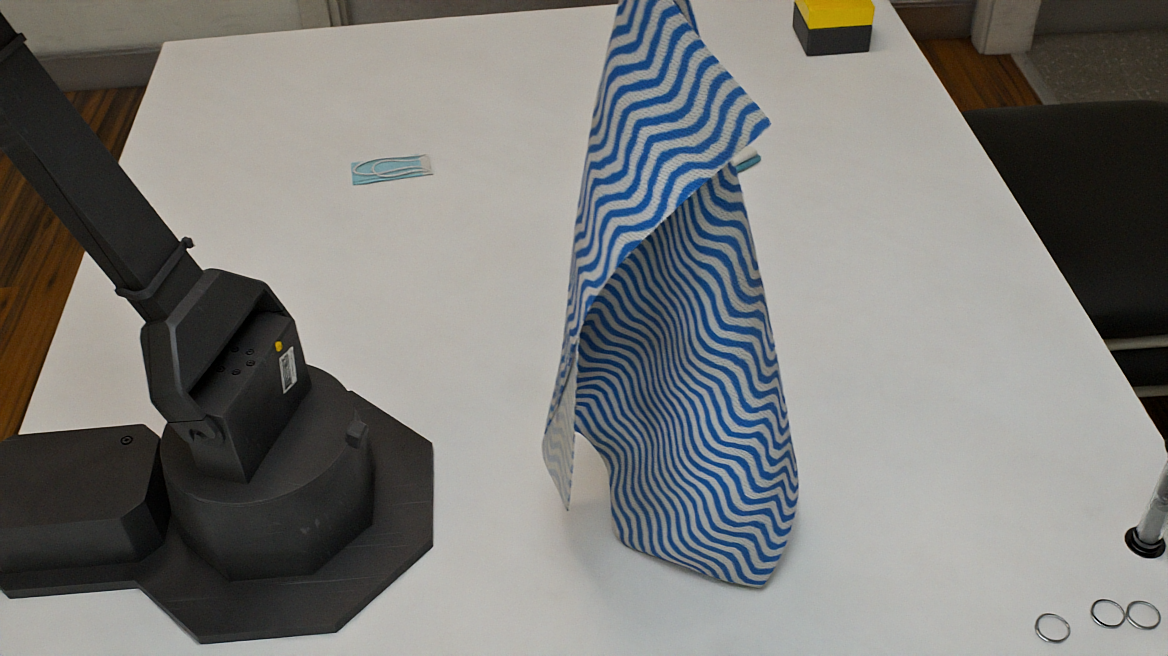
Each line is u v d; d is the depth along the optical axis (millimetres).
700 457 678
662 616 717
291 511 704
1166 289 1229
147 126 1174
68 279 2199
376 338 919
